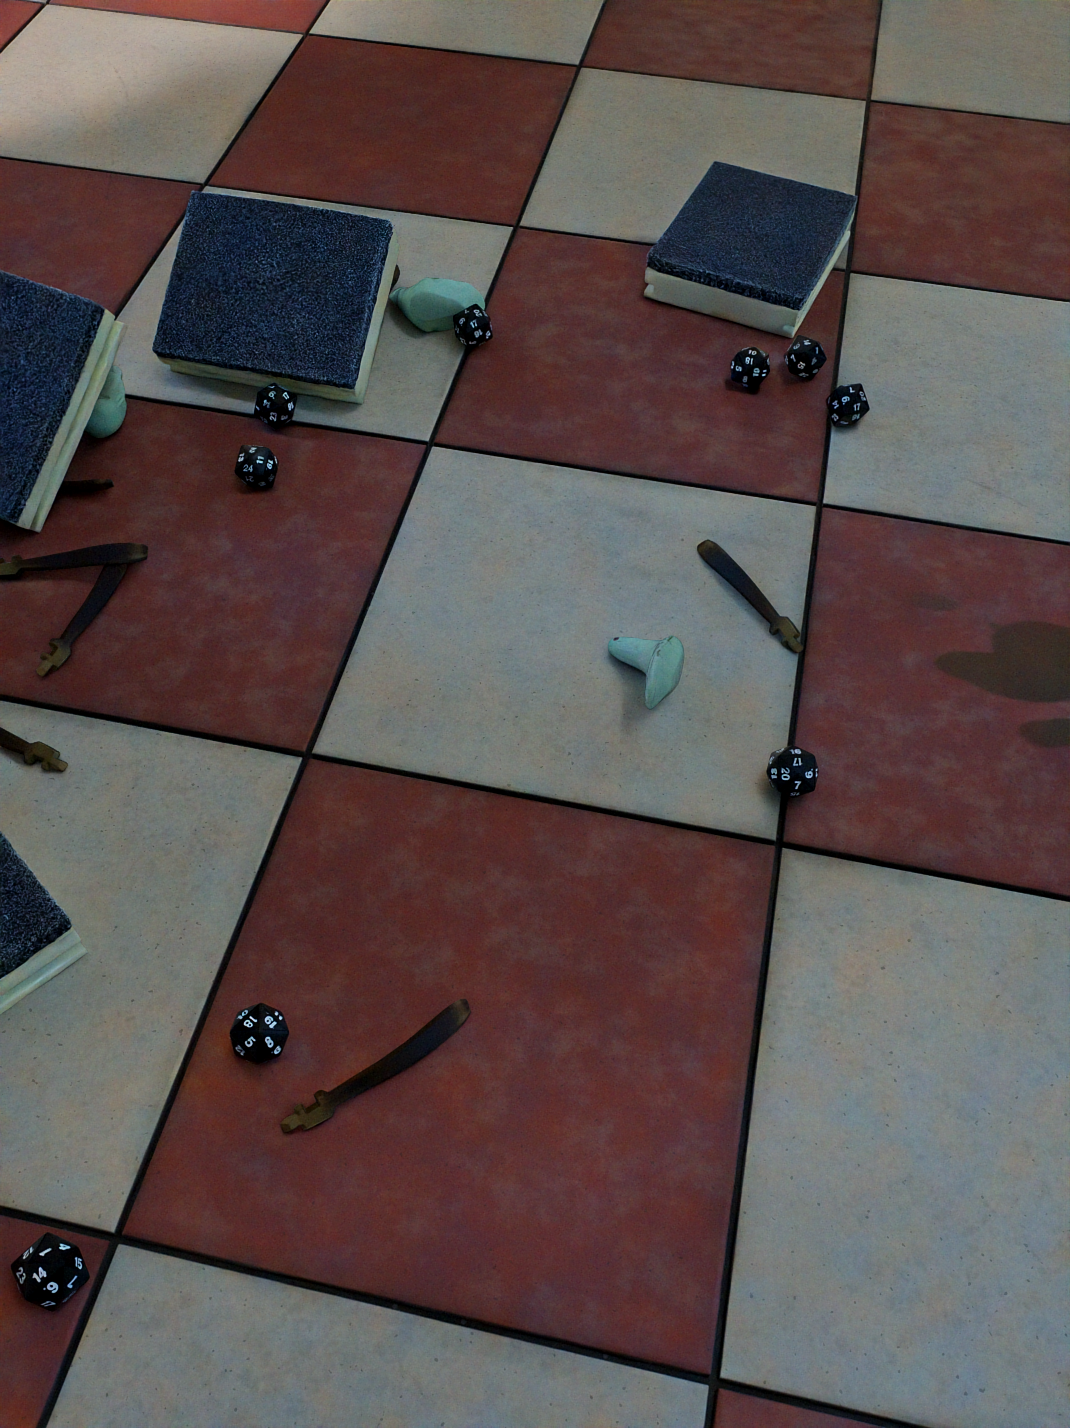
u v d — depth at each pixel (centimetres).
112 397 64.1
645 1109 44.7
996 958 48.3
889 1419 39.1
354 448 64.8
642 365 69.0
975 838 51.4
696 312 71.8
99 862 50.4
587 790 52.6
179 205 77.6
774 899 50.1
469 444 65.1
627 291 73.0
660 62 88.7
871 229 76.9
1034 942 48.7
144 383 67.7
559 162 80.9
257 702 55.2
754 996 47.3
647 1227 42.3
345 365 64.4
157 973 47.6
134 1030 46.3
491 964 47.9
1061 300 73.1
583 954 48.2
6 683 55.6
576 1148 43.9
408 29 91.1
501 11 92.9
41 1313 40.6
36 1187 42.9
